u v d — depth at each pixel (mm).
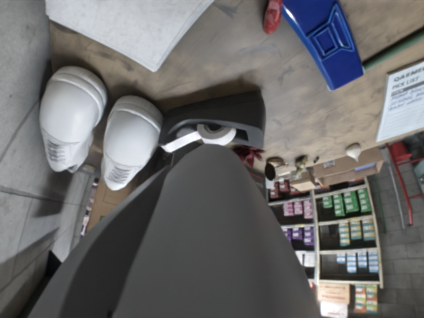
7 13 51
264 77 176
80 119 172
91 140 331
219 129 209
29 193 214
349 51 101
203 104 217
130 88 204
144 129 214
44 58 129
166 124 226
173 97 221
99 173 666
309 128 255
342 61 112
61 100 141
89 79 158
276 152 348
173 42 126
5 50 67
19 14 61
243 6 104
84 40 127
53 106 142
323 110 209
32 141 185
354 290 1326
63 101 142
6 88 89
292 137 287
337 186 2198
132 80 191
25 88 120
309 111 217
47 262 386
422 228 979
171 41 123
